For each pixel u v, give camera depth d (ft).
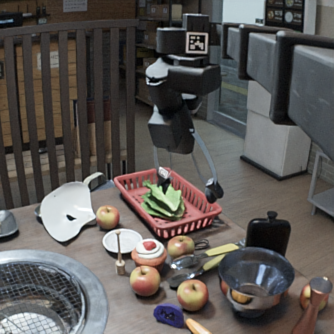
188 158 10.565
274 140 9.346
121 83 18.765
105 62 17.894
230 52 1.328
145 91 15.270
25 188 6.050
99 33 5.680
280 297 1.977
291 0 8.055
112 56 5.950
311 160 9.776
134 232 2.907
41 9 15.186
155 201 3.318
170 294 2.369
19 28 4.993
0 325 2.403
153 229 3.008
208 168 9.973
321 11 8.275
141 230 3.062
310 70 0.528
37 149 5.912
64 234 2.944
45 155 6.835
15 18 9.748
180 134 1.885
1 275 2.588
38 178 6.109
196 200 3.346
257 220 2.439
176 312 2.062
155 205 3.265
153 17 13.817
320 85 0.492
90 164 6.640
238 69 1.043
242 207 8.112
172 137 1.819
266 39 0.809
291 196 8.596
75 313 2.162
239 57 1.027
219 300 2.316
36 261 2.619
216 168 9.990
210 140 11.969
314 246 6.722
